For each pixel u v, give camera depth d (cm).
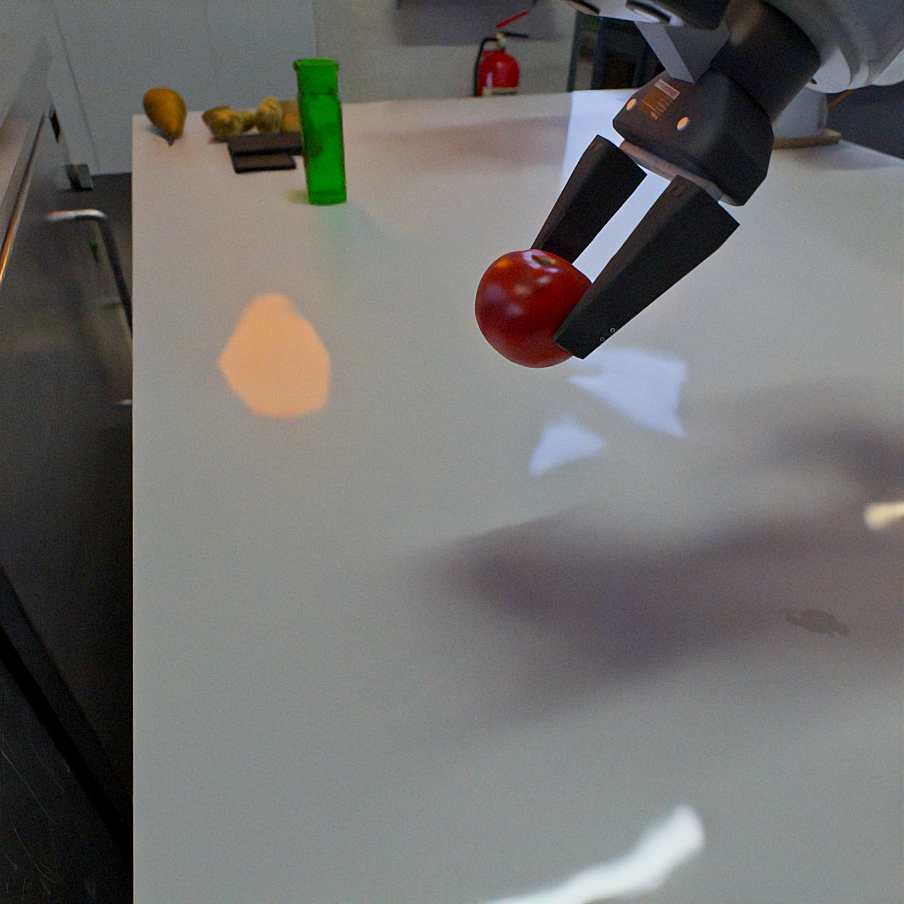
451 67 231.7
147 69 190.8
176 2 184.3
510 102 155.2
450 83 234.7
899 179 114.6
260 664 38.2
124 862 58.2
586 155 36.2
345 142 125.1
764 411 59.1
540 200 101.9
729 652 39.5
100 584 61.7
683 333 70.0
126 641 67.3
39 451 51.6
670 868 30.4
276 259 82.5
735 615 41.6
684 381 62.7
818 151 127.6
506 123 139.4
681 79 30.5
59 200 86.2
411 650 39.1
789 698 37.3
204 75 196.5
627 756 34.5
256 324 69.5
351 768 33.7
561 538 46.5
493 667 38.4
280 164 110.1
